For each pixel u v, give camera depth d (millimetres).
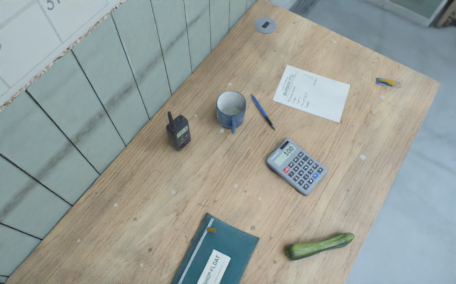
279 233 869
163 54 896
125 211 887
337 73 1092
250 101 1040
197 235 843
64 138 731
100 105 778
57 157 745
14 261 810
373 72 1096
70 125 725
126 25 710
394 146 982
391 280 1513
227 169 942
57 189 806
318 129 1002
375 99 1051
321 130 1001
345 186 927
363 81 1080
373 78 1086
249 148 971
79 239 854
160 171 936
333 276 826
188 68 1060
